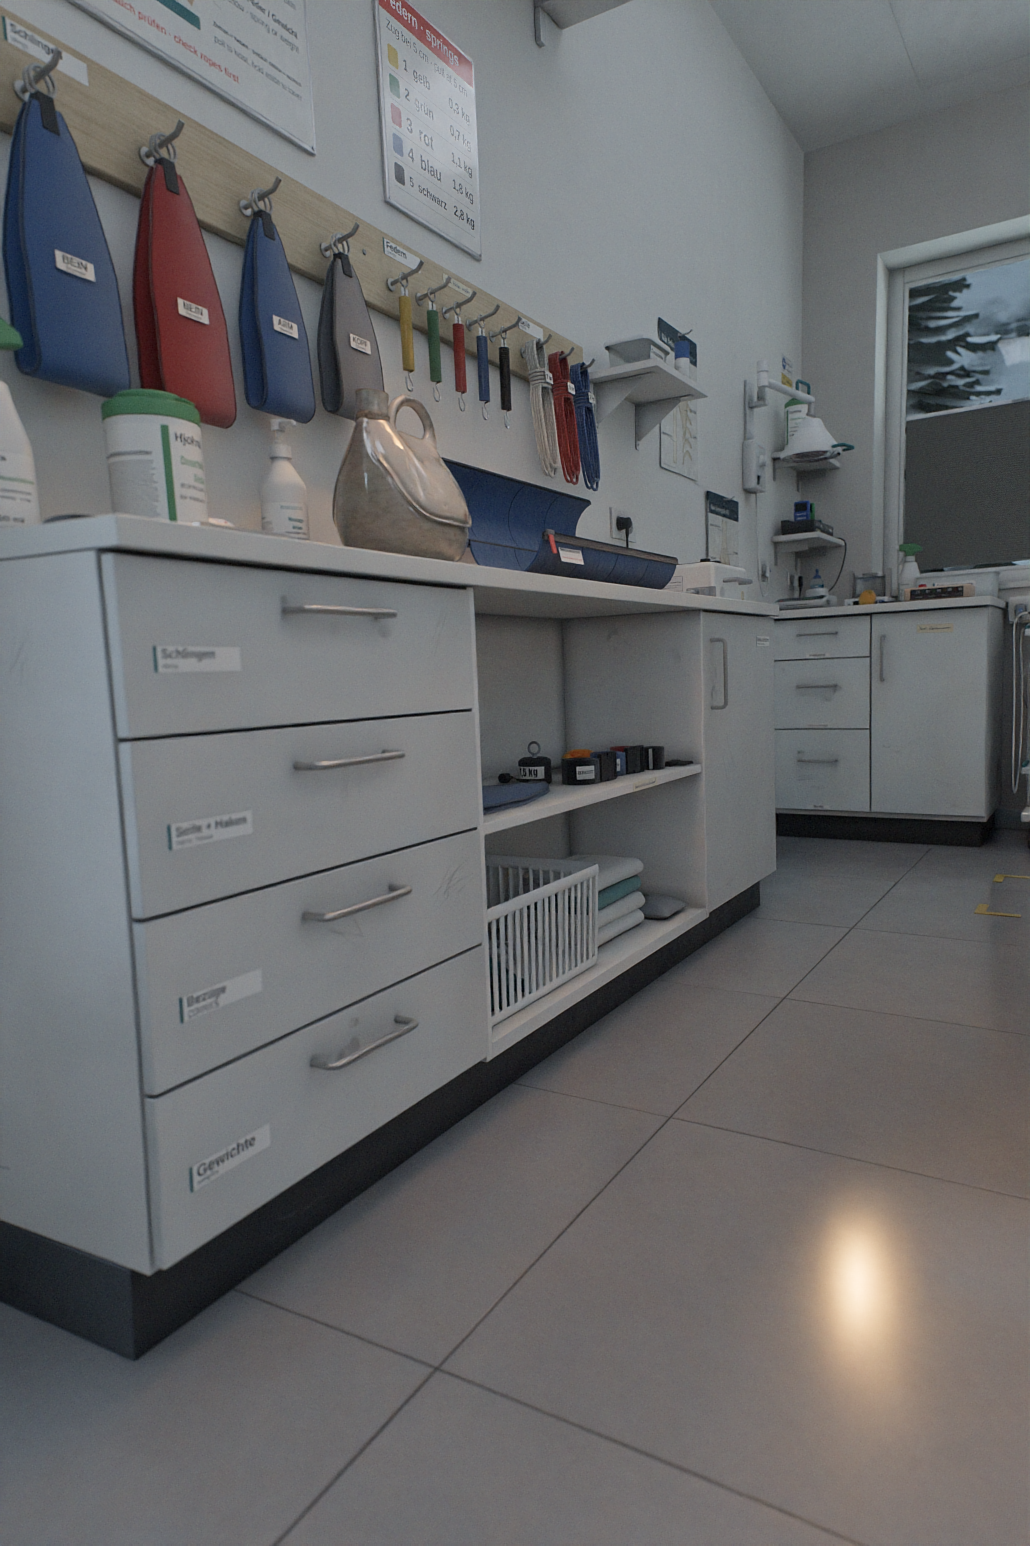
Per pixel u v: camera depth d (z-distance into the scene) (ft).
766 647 8.861
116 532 3.072
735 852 8.264
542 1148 4.799
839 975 7.264
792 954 7.811
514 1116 5.147
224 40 5.035
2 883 3.567
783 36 11.142
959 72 11.970
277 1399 3.257
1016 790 11.860
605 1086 5.470
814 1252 3.924
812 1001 6.728
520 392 7.528
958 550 13.811
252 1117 3.661
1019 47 11.568
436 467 5.072
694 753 7.603
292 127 5.431
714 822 7.815
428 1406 3.195
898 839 12.377
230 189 5.020
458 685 4.723
